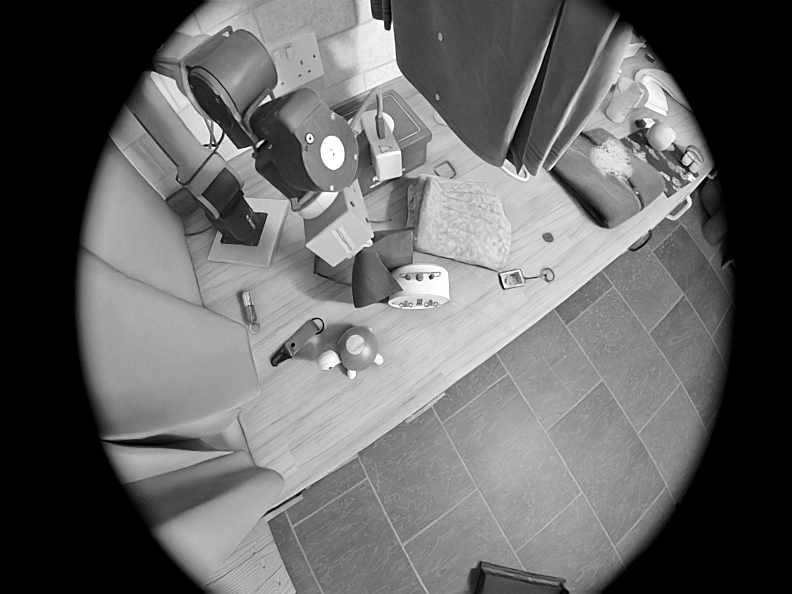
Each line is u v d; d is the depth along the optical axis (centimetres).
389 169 27.9
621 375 140.5
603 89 24.7
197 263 61.9
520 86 31.1
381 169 27.7
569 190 66.8
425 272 44.9
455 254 57.0
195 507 21.5
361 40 60.7
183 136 42.1
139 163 52.0
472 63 35.9
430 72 46.3
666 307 152.4
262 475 35.5
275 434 49.9
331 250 31.6
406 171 67.9
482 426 134.7
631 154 66.6
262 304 58.3
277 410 51.3
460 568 114.6
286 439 49.6
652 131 68.2
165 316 26.0
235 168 65.6
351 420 50.6
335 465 48.2
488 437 133.0
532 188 67.0
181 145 42.3
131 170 49.7
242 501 28.1
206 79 19.4
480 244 56.1
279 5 46.6
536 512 121.3
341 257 32.8
